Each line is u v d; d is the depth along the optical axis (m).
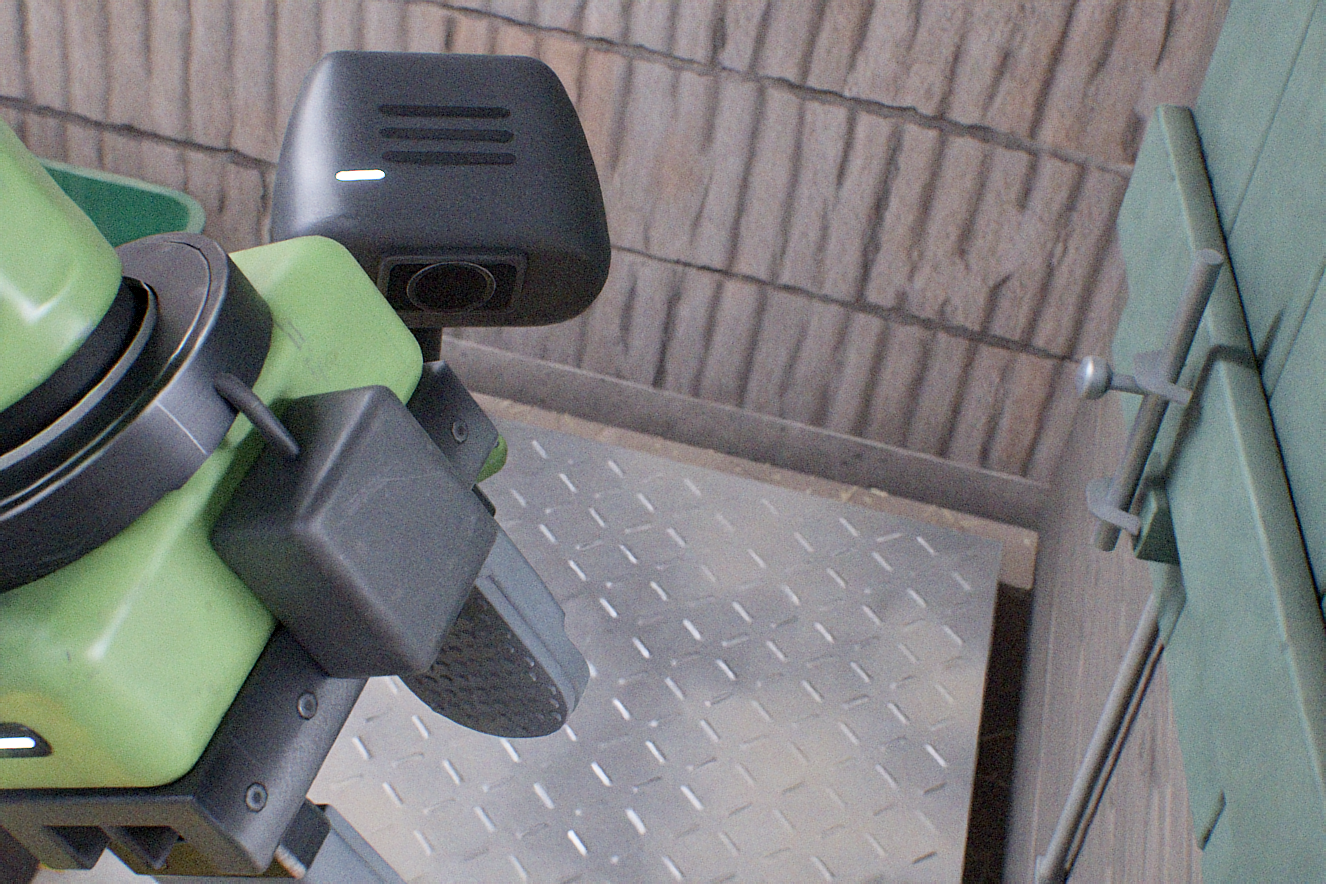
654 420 2.479
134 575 0.297
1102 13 2.053
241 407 0.304
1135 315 0.934
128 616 0.295
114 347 0.308
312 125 0.544
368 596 0.307
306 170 0.538
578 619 2.110
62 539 0.296
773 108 2.193
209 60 2.301
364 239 0.529
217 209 2.425
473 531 0.327
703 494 2.293
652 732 2.003
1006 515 2.457
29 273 0.295
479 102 0.556
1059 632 2.028
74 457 0.294
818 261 2.299
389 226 0.530
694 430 2.476
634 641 2.097
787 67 2.160
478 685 0.398
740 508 2.284
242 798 0.311
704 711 2.036
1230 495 0.755
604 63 2.202
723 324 2.377
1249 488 0.739
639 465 2.316
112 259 0.311
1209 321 0.821
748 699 2.057
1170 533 0.842
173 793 0.305
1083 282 2.245
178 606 0.303
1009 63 2.106
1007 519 2.461
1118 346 1.030
